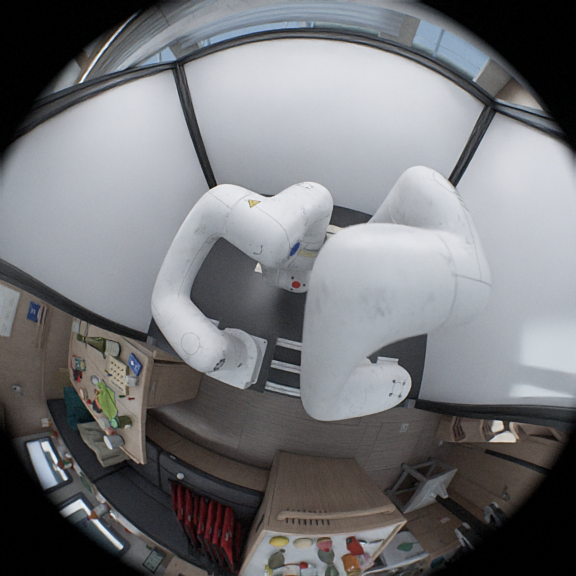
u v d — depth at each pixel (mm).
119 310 392
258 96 313
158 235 516
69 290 183
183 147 443
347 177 577
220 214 221
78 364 468
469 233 86
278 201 214
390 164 456
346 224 688
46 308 400
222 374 408
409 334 98
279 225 200
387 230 93
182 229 238
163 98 195
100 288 304
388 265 83
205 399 1179
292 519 276
